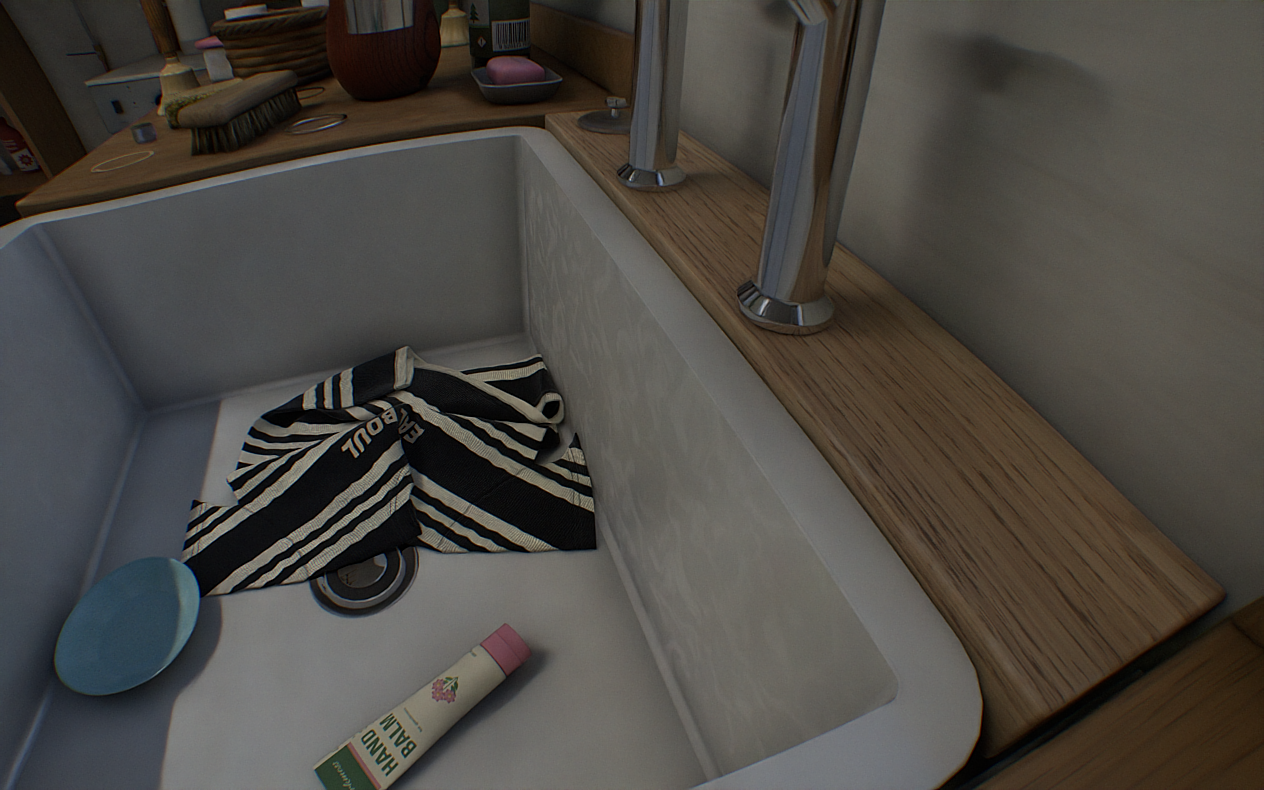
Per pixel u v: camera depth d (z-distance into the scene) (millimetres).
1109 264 200
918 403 245
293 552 449
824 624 202
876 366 263
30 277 404
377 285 587
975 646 169
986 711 166
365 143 522
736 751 304
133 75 1364
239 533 458
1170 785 127
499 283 635
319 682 374
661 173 402
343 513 477
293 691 367
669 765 349
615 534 472
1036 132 215
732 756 312
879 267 336
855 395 247
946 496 206
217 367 571
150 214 452
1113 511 200
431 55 615
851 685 190
